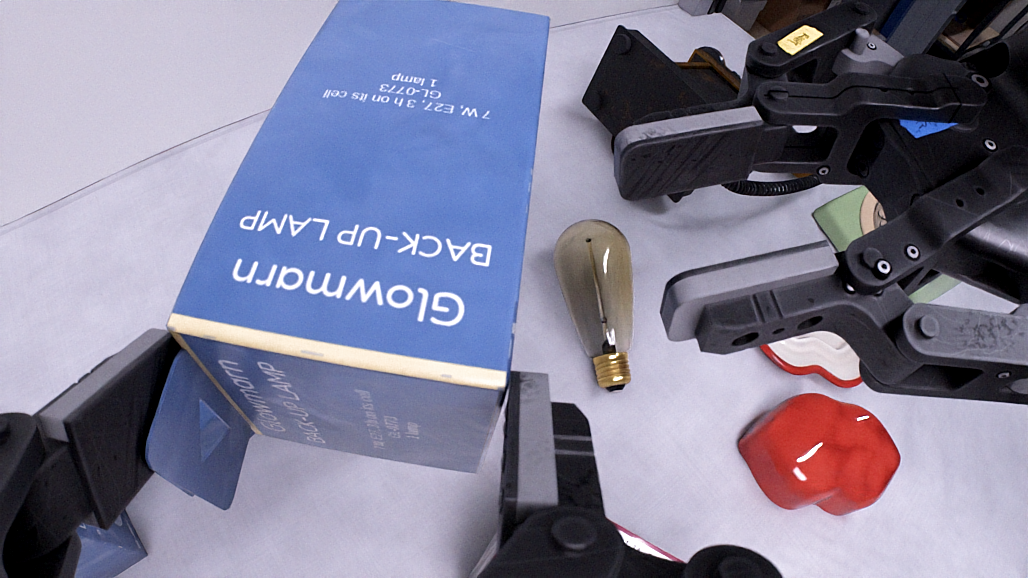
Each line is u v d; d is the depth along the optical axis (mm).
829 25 144
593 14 726
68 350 356
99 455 72
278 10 447
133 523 305
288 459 356
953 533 407
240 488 338
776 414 403
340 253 104
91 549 239
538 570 55
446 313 100
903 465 439
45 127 367
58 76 346
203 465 109
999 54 130
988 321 95
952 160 117
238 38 442
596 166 566
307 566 321
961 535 407
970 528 412
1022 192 101
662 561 63
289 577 314
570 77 644
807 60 142
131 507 311
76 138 395
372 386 100
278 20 455
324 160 115
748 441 409
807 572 372
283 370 99
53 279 383
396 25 145
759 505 398
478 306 102
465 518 359
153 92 422
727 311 111
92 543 235
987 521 419
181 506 321
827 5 1614
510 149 124
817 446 382
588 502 73
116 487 76
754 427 412
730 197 582
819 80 155
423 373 93
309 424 127
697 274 111
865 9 145
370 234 107
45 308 368
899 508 414
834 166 144
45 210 415
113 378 78
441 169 118
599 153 577
